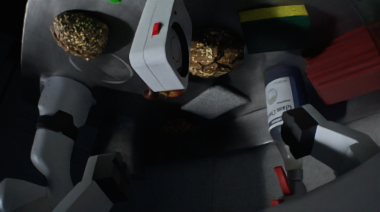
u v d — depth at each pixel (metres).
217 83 0.461
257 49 0.304
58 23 0.278
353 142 0.060
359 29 0.242
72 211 0.063
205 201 0.615
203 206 0.616
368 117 0.328
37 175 1.200
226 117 0.623
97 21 0.296
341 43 0.274
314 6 0.238
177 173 0.770
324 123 0.073
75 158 1.447
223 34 0.306
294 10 0.238
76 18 0.281
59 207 0.063
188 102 0.555
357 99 0.342
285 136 0.091
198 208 0.628
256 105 0.538
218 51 0.319
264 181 0.494
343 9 0.224
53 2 0.263
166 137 0.849
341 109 0.370
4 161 1.048
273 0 0.248
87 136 1.567
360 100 0.335
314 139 0.077
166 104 0.576
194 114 0.621
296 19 0.234
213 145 0.646
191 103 0.535
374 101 0.306
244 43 0.325
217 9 0.279
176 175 0.771
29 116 1.277
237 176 0.566
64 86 0.471
